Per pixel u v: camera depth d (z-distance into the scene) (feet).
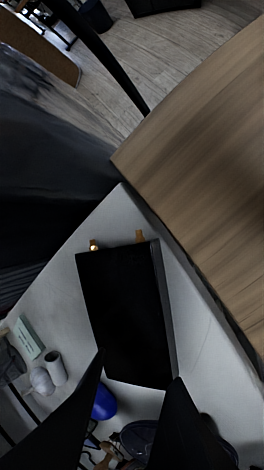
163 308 0.434
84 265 0.518
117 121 3.624
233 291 0.347
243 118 0.291
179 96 0.342
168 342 0.435
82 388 0.165
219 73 0.291
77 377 0.771
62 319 0.737
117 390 0.656
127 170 0.424
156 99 3.170
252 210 0.313
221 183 0.335
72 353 0.748
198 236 0.370
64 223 1.212
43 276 0.756
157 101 3.168
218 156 0.329
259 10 1.645
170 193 0.386
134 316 0.460
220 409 0.454
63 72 3.424
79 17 0.537
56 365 0.731
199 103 0.326
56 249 1.158
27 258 0.948
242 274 0.335
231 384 0.434
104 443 0.779
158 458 0.165
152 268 0.423
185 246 0.385
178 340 0.504
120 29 3.198
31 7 2.821
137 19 2.943
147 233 0.510
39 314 0.824
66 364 0.792
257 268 0.319
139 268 0.439
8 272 1.864
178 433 0.177
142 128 0.393
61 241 1.141
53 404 1.009
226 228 0.342
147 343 0.452
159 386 0.450
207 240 0.362
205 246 0.365
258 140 0.286
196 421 0.173
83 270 0.522
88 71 3.800
